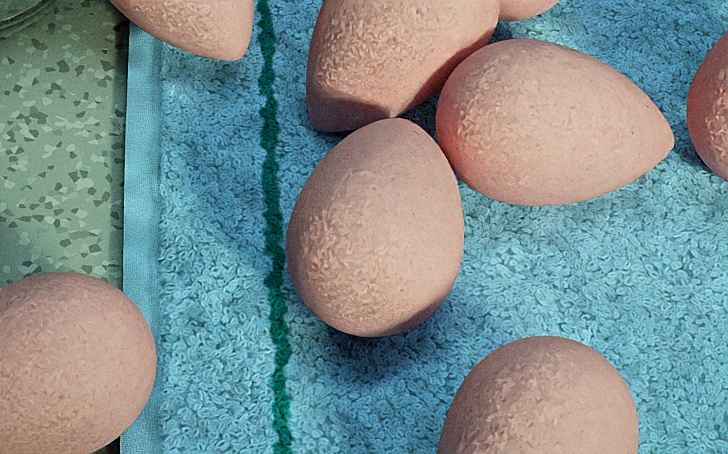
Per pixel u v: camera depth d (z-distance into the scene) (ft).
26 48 1.545
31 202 1.447
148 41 1.544
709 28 1.605
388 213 1.286
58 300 1.228
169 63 1.531
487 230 1.450
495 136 1.373
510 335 1.390
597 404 1.197
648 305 1.417
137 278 1.395
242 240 1.425
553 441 1.182
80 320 1.221
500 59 1.389
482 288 1.415
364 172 1.309
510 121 1.368
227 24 1.473
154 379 1.275
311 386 1.348
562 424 1.185
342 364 1.362
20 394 1.209
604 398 1.202
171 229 1.426
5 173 1.462
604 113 1.390
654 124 1.432
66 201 1.450
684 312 1.416
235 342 1.366
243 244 1.422
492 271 1.425
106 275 1.410
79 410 1.218
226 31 1.474
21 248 1.419
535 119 1.367
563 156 1.379
